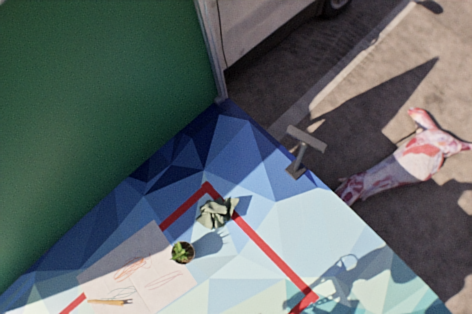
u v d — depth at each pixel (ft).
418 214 5.140
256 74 6.913
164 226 3.484
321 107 6.338
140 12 2.148
